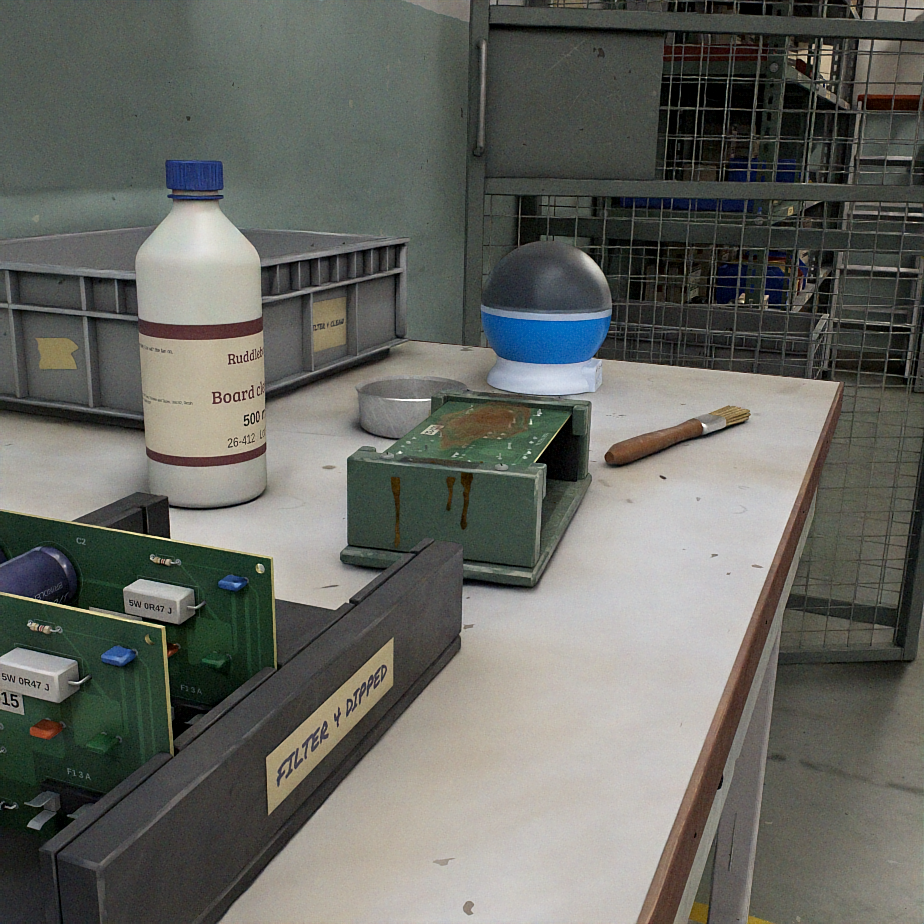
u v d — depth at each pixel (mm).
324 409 899
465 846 346
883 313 5182
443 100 1903
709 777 404
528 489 532
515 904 320
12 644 314
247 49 1345
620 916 316
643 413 912
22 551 380
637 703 437
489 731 413
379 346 1095
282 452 773
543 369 968
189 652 364
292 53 1440
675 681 456
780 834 1677
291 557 580
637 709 432
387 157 1733
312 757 352
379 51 1663
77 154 1099
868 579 2686
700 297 3180
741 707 488
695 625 509
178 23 1218
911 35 1843
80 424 835
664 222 2220
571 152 1855
